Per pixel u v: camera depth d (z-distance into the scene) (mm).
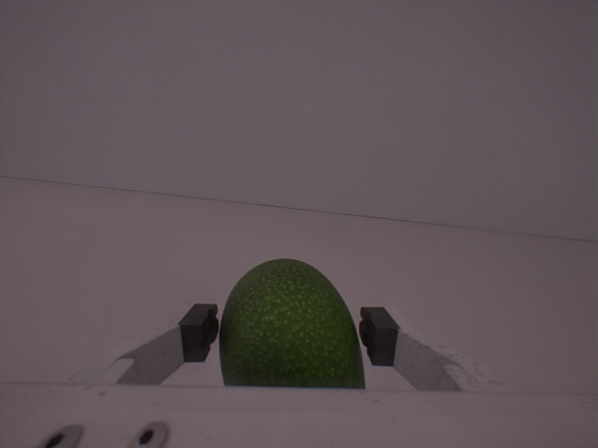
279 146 453
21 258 298
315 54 365
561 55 339
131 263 307
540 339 253
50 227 369
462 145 421
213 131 448
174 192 535
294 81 388
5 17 374
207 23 355
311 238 411
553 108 377
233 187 514
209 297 266
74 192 503
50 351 196
